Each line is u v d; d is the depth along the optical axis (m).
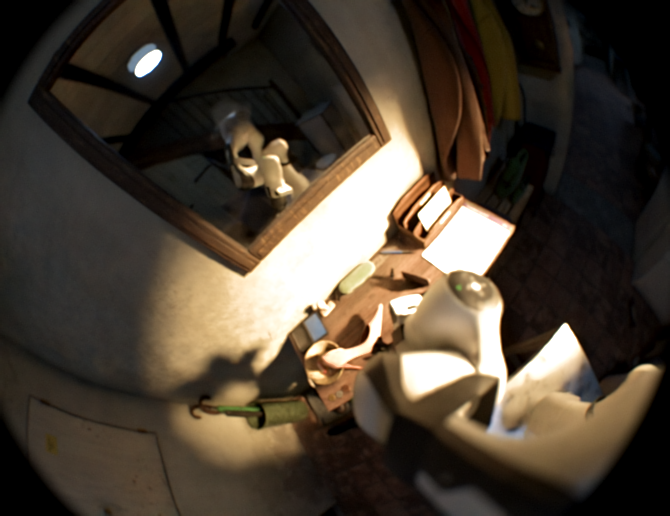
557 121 0.498
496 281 1.056
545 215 0.946
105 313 0.365
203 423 0.799
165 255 0.407
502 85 0.429
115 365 0.457
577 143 0.756
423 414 0.090
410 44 0.339
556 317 0.674
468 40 0.287
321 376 0.633
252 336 0.727
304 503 0.642
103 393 0.433
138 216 0.325
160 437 0.520
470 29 0.241
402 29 0.300
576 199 0.751
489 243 0.534
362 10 0.241
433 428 0.074
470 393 0.100
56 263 0.215
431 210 0.632
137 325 0.448
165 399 0.711
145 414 0.558
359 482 0.805
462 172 0.575
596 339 0.377
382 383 0.145
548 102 0.466
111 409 0.412
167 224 0.374
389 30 0.296
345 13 0.240
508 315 0.912
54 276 0.218
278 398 1.299
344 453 0.994
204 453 0.627
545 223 0.933
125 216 0.306
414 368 0.155
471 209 0.623
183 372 0.663
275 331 0.774
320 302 0.718
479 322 0.150
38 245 0.158
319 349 0.687
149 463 0.347
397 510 0.542
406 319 0.284
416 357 0.171
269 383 1.059
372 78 0.383
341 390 0.582
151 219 0.346
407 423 0.089
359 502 0.690
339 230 0.635
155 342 0.515
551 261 0.823
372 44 0.317
